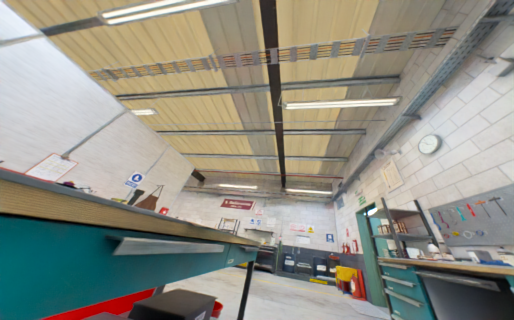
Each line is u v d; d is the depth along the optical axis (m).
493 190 1.237
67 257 0.185
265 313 1.809
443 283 1.090
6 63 1.277
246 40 2.448
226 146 5.250
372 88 2.841
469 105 1.479
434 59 1.916
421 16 1.974
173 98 3.685
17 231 0.150
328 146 4.566
